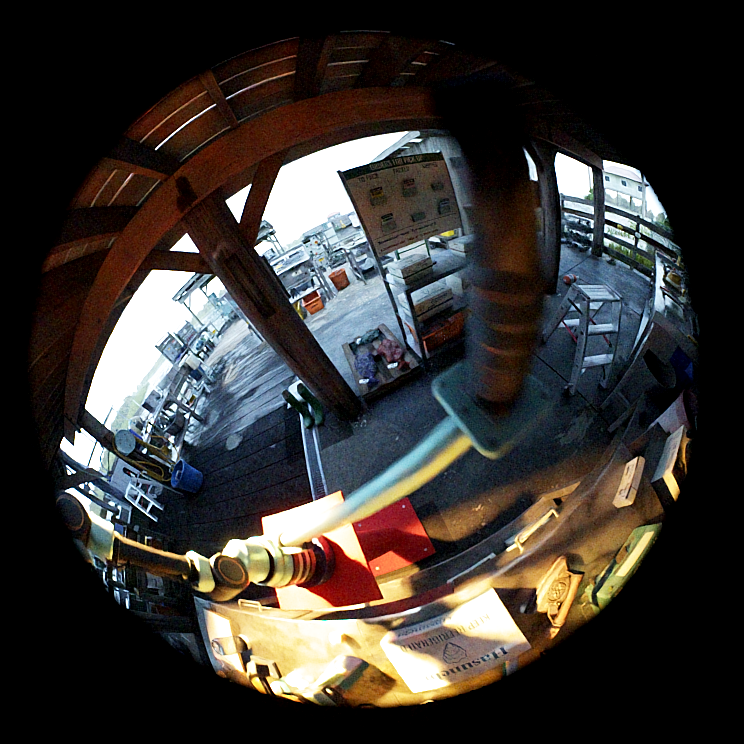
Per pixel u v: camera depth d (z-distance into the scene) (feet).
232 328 22.133
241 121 1.189
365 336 7.304
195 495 5.697
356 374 6.429
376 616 0.737
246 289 2.835
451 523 2.973
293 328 3.662
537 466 2.863
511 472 3.101
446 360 5.886
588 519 0.545
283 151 1.772
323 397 4.963
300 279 11.900
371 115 1.400
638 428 0.958
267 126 1.166
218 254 2.309
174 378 9.145
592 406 2.767
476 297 0.196
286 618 0.806
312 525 0.598
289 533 0.708
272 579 0.684
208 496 5.475
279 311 3.352
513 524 1.969
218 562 0.493
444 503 3.330
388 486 0.438
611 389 2.560
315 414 6.177
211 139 1.207
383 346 6.458
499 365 0.222
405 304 5.082
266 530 1.488
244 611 0.825
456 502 3.239
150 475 4.371
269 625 0.670
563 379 3.657
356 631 0.633
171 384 8.717
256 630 0.587
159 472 5.034
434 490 3.614
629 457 0.534
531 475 2.820
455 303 4.986
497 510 2.730
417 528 3.134
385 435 5.034
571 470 2.328
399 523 3.342
